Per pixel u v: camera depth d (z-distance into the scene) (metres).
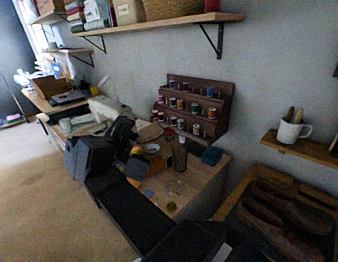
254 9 0.622
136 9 0.774
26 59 3.367
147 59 1.144
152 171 0.852
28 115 3.675
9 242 1.348
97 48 1.551
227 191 1.136
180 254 0.132
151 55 1.101
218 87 0.847
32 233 1.406
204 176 0.858
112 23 0.938
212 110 0.792
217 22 0.683
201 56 0.856
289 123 0.612
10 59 3.202
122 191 0.202
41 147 2.576
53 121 1.540
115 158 0.365
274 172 0.783
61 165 2.172
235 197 0.726
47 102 1.716
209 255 0.138
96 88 1.764
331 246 0.533
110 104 1.081
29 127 3.223
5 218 1.542
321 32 0.527
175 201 0.739
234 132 0.908
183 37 0.882
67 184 1.876
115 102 1.081
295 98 0.649
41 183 1.910
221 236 0.146
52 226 1.452
